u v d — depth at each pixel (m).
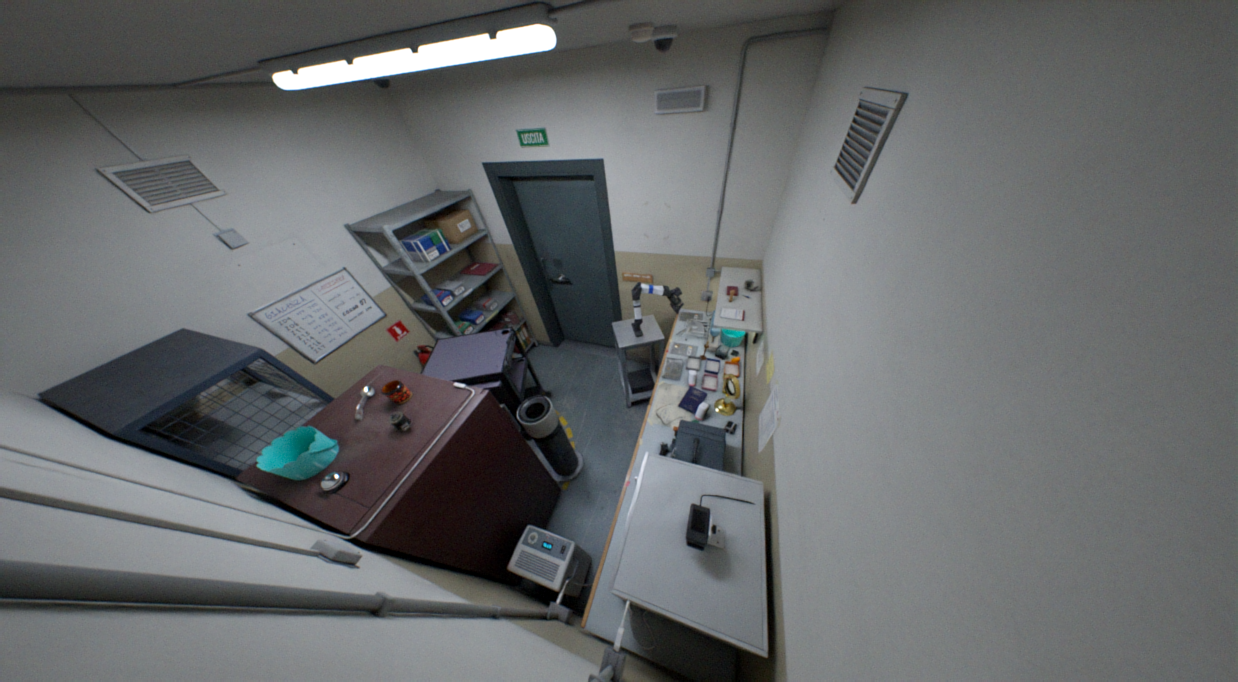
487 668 0.422
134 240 1.295
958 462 0.345
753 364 1.827
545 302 3.317
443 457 1.165
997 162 0.361
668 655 1.087
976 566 0.305
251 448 1.342
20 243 1.086
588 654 0.810
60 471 0.478
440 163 2.414
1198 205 0.201
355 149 1.990
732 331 2.358
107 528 0.354
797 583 0.709
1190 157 0.208
